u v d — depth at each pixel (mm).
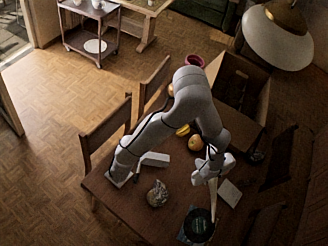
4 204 1632
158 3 2220
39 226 1448
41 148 1971
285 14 330
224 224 604
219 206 675
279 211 434
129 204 841
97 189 936
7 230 1460
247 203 615
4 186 1755
